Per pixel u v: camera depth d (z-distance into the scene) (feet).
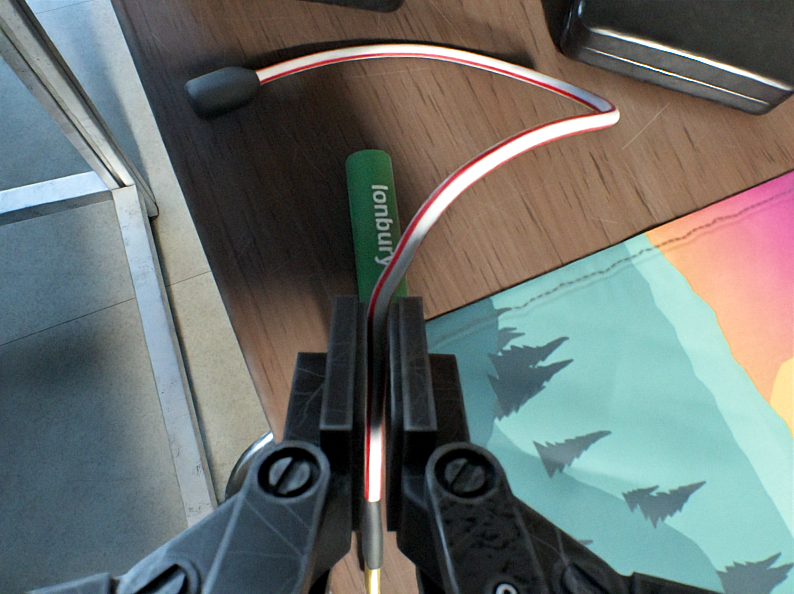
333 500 0.290
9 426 2.901
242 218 0.588
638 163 0.662
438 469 0.295
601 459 0.560
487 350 0.577
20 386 2.959
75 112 2.240
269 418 0.540
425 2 0.690
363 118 0.636
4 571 2.726
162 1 0.647
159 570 0.249
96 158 2.556
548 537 0.278
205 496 2.498
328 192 0.607
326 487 0.275
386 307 0.385
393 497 0.333
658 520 0.548
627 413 0.576
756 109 0.674
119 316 3.113
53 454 2.889
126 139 3.399
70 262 3.163
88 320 3.089
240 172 0.602
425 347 0.352
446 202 0.378
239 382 3.092
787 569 0.550
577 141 0.661
